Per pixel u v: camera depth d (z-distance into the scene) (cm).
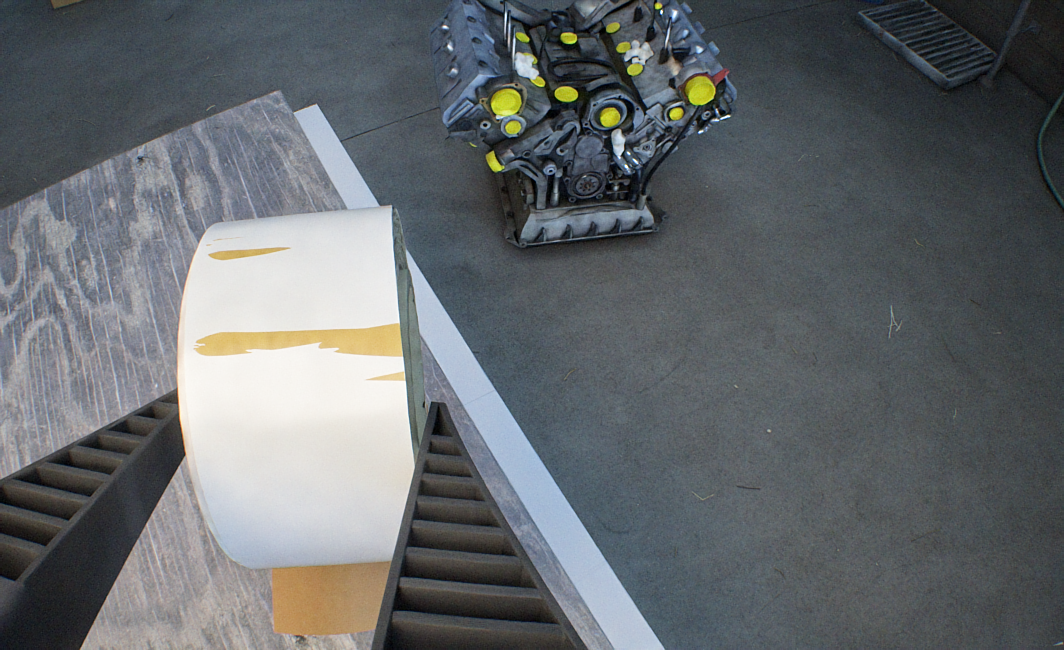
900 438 141.4
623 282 167.0
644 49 145.8
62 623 10.8
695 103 136.9
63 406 53.6
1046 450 137.8
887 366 152.7
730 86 141.5
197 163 71.4
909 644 114.6
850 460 138.7
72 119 209.7
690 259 171.4
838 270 170.0
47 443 51.4
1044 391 147.5
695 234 176.5
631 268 169.5
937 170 195.4
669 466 139.0
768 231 177.6
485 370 152.4
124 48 235.1
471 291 165.1
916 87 222.6
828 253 173.4
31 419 52.7
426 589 11.5
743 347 156.0
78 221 66.6
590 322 160.0
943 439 140.9
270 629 43.8
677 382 150.7
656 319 160.6
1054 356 153.8
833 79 221.7
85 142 201.7
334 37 231.8
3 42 248.2
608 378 151.3
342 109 206.6
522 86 129.8
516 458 52.1
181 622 43.6
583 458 140.2
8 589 9.5
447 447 16.5
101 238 65.0
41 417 52.8
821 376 151.3
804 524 130.7
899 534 128.3
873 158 197.1
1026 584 119.2
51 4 265.2
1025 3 195.7
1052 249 176.9
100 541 12.4
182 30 240.2
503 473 51.5
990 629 114.5
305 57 224.6
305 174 69.9
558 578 46.4
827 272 169.5
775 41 234.5
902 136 204.6
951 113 214.5
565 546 48.0
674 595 123.2
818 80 220.7
